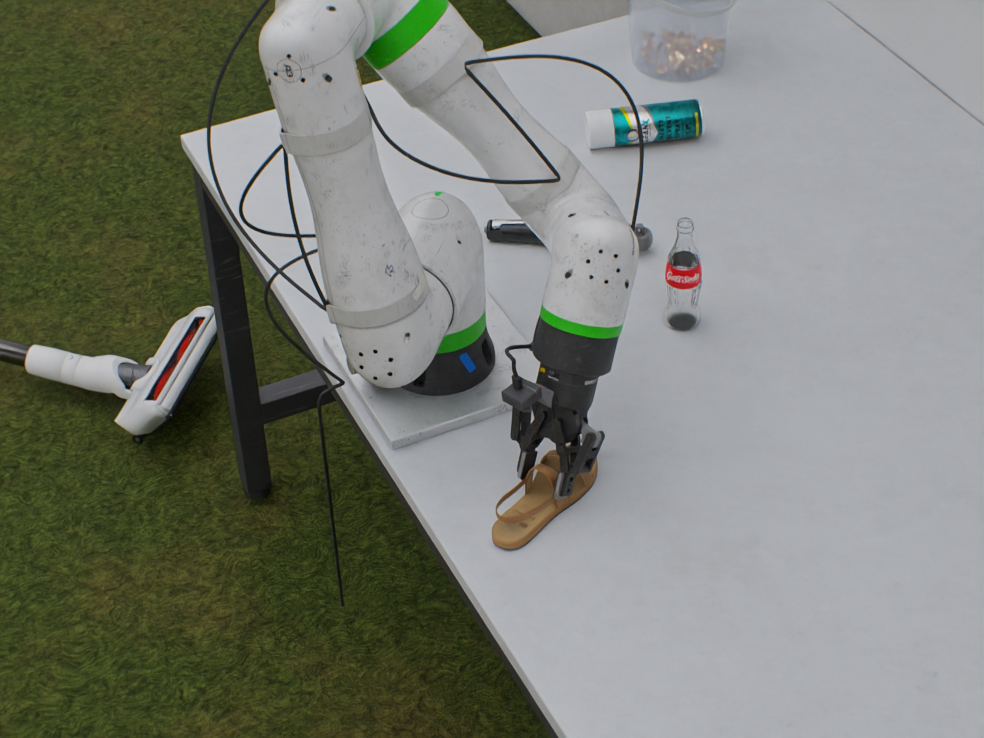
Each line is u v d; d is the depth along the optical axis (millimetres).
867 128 3133
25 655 3369
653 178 3041
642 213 2967
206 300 4154
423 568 3505
